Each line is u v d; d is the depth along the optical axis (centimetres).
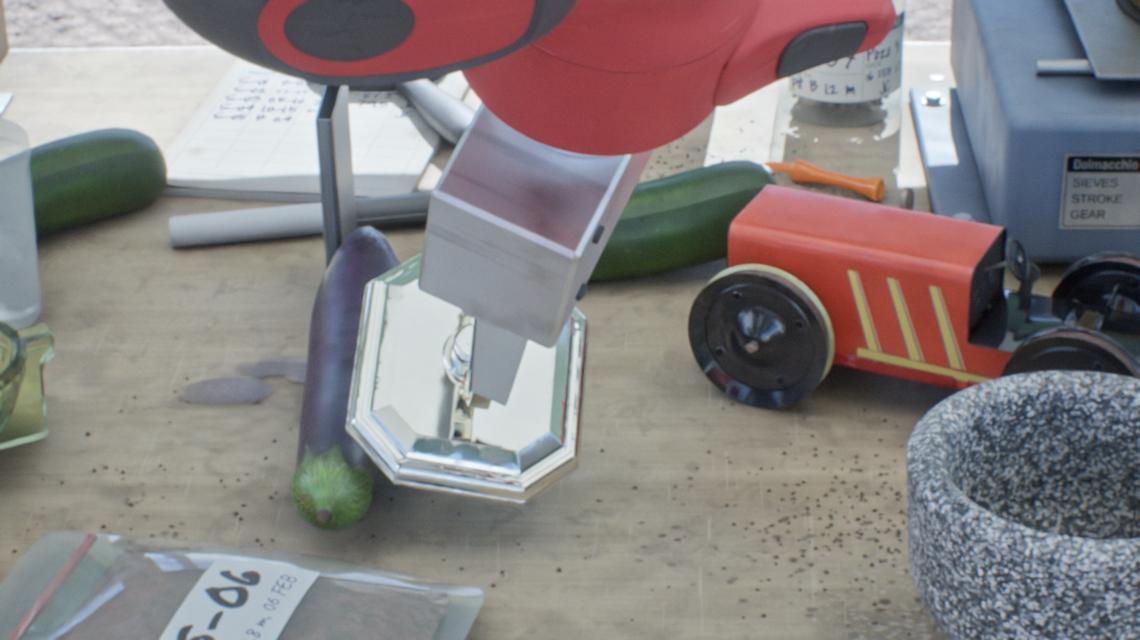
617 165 72.6
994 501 89.6
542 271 72.5
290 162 129.5
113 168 122.6
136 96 140.1
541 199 71.7
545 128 68.7
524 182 71.9
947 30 365.9
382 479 101.4
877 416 105.0
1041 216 114.1
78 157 121.9
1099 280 104.4
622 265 115.4
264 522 98.6
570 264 71.4
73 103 139.5
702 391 107.4
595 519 98.2
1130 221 114.0
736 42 67.4
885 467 101.2
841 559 95.1
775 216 105.2
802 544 96.1
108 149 122.8
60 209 121.4
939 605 83.4
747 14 66.4
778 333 103.9
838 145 131.1
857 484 100.0
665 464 101.9
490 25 60.0
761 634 90.7
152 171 124.0
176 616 87.6
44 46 370.3
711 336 105.8
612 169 72.5
